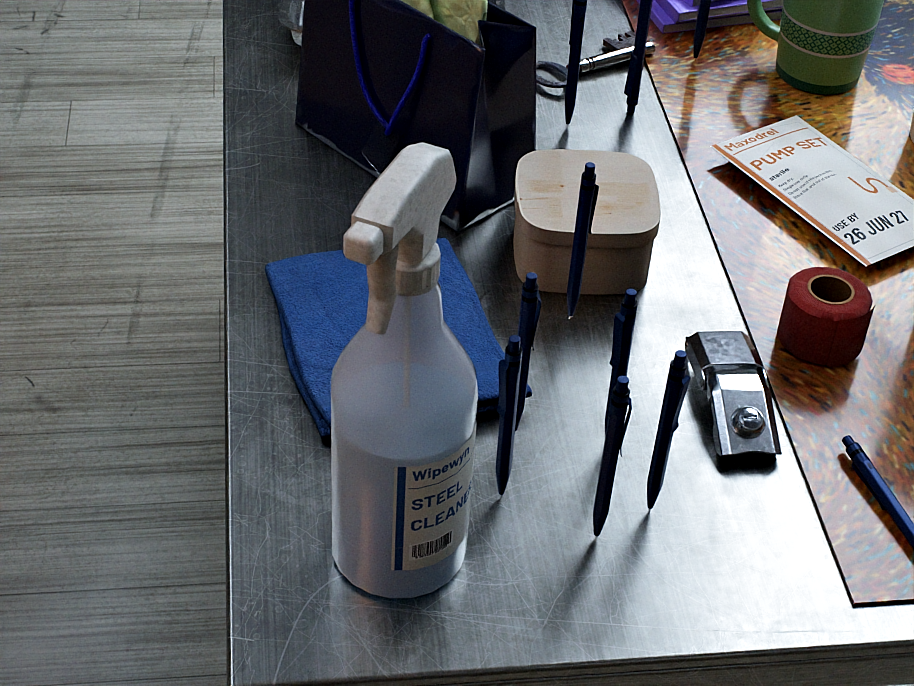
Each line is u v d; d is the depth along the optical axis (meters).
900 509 1.039
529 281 0.999
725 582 1.002
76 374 2.427
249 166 1.316
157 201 2.771
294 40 1.456
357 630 0.958
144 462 2.295
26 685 1.992
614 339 1.018
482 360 1.119
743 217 1.293
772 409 1.096
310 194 1.291
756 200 1.312
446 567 0.974
